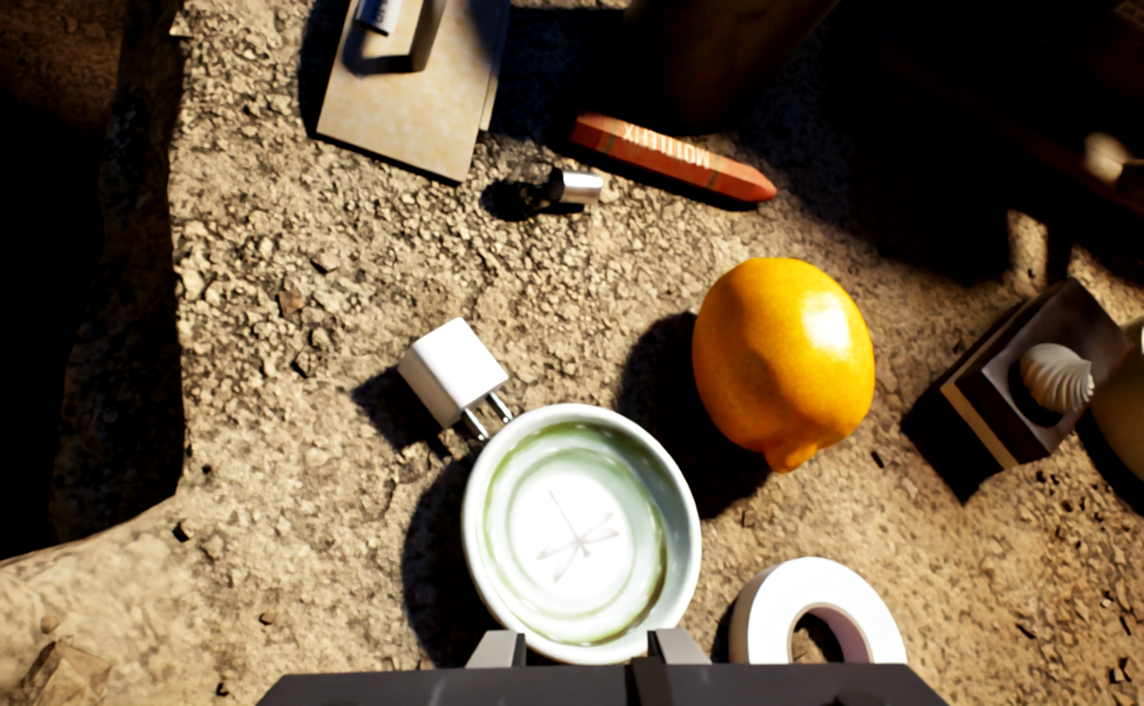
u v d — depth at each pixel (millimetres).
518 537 292
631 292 373
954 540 393
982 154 542
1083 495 445
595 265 370
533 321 344
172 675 239
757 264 337
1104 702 391
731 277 339
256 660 252
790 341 309
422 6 321
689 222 406
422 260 333
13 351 1118
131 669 226
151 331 335
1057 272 523
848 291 435
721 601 327
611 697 97
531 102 393
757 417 315
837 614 333
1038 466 440
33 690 195
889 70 472
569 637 280
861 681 101
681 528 310
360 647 265
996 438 401
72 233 1212
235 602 255
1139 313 541
